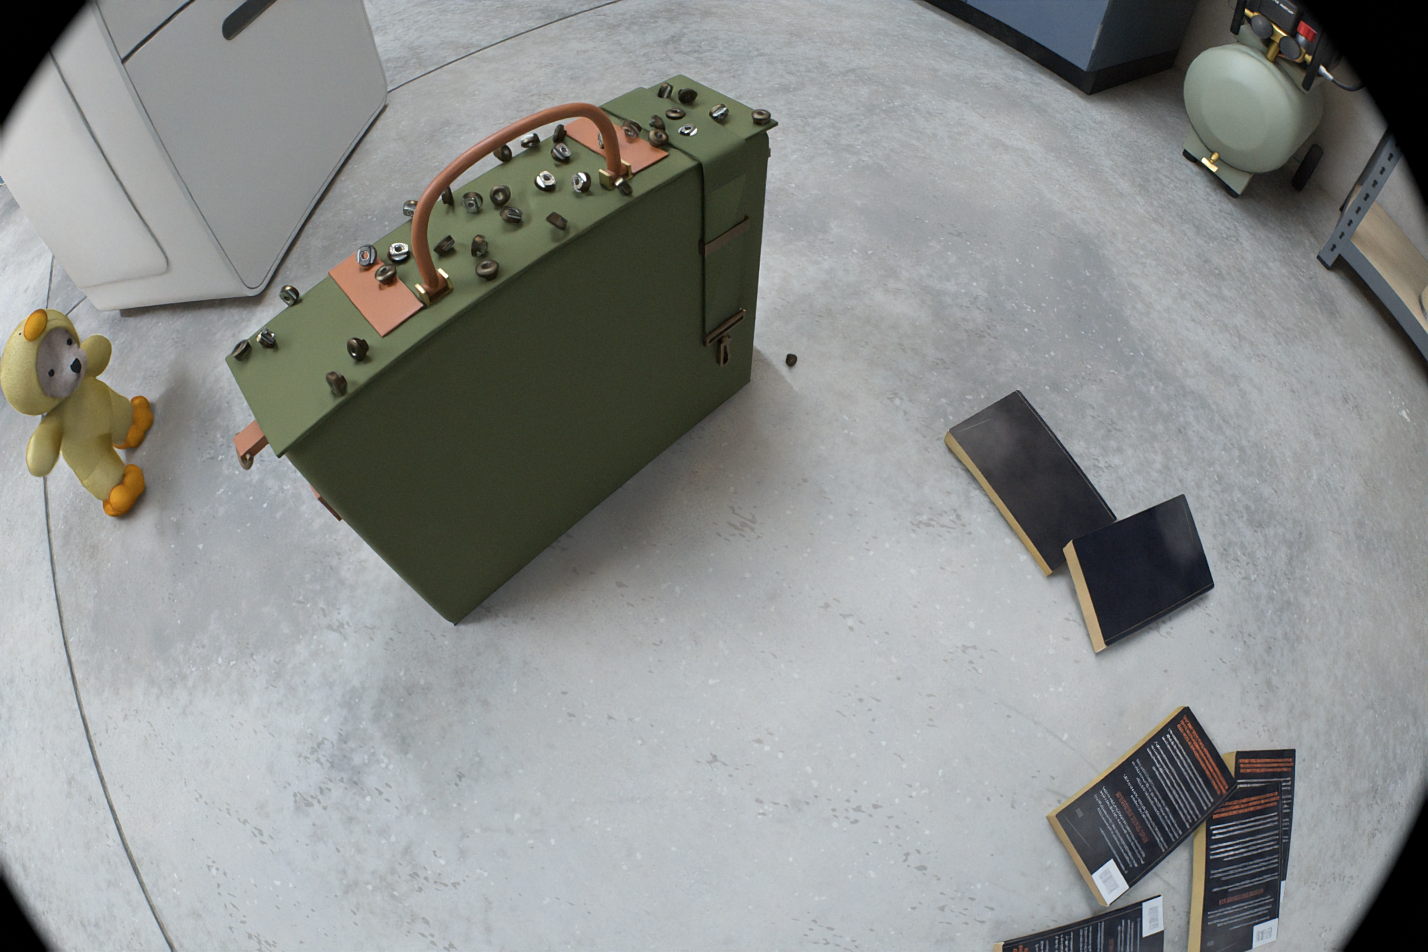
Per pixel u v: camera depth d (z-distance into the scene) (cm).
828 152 93.5
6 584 64.1
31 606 62.9
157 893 49.0
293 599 64.5
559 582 65.4
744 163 45.6
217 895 50.0
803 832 55.1
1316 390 76.2
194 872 50.8
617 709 60.2
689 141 43.9
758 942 50.8
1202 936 43.4
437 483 46.9
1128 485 69.2
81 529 68.1
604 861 54.2
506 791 56.8
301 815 54.8
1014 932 49.7
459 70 108.8
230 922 48.9
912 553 66.2
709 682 61.2
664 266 49.0
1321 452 71.3
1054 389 74.8
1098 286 82.6
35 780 52.4
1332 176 100.7
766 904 52.4
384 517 44.8
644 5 118.9
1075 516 65.3
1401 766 50.0
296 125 79.8
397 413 39.4
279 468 71.3
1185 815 48.7
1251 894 43.8
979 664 61.2
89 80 42.5
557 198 42.0
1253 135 79.5
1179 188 95.5
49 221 60.4
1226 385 75.8
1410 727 52.1
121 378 79.1
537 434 52.1
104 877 48.6
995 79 107.2
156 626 62.6
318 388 35.8
